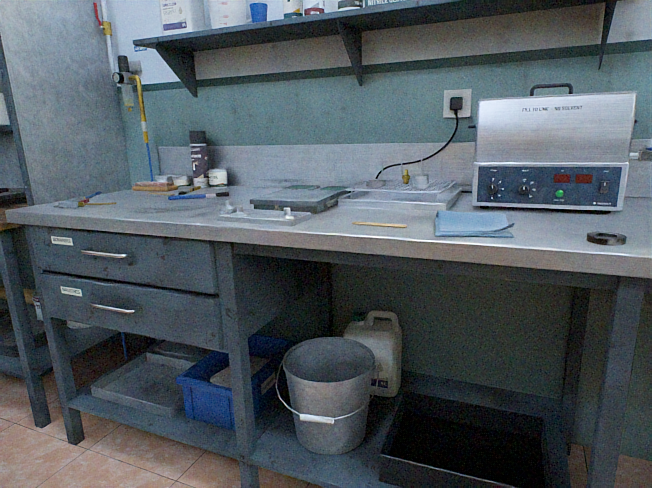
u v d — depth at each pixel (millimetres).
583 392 1487
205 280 1146
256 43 1625
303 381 1194
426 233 926
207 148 1830
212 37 1500
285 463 1242
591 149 1031
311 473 1203
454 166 1460
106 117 1917
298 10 1438
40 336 1879
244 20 1526
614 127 1004
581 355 1394
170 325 1237
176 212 1259
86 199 1459
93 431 1683
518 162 1100
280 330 1929
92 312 1358
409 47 1441
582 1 1192
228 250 1115
